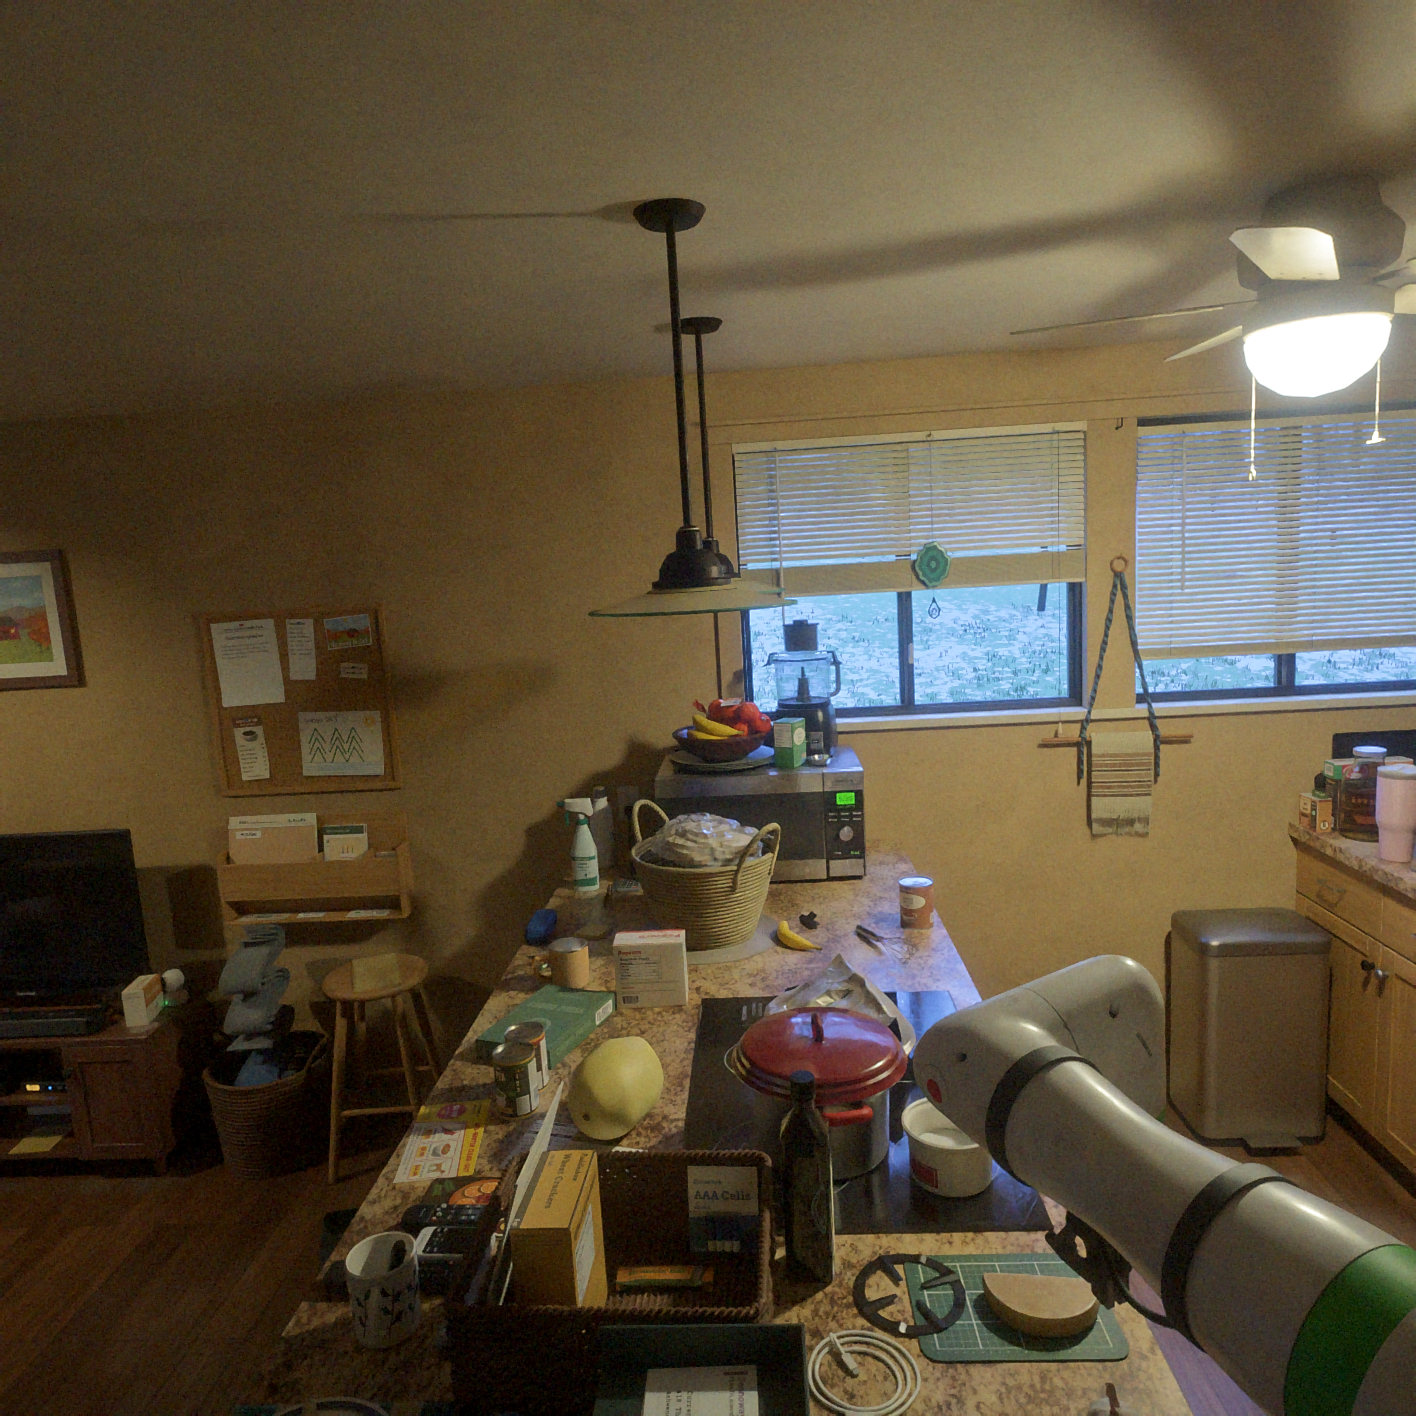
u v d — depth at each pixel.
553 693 3.243
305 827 3.308
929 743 3.203
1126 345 2.995
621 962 2.094
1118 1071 0.837
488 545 3.182
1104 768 3.131
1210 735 3.153
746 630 3.226
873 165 1.510
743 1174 1.333
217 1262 2.756
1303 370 1.738
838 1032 1.541
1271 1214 0.573
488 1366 1.082
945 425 3.038
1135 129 1.434
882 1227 1.370
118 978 3.264
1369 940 2.818
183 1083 3.249
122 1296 2.643
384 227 1.651
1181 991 3.098
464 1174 1.555
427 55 1.119
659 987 2.099
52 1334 2.521
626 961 2.093
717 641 3.190
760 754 2.995
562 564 3.179
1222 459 3.018
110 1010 3.275
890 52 1.173
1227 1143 3.005
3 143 1.272
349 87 1.181
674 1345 0.959
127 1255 2.807
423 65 1.140
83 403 2.974
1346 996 2.959
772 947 2.397
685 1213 1.353
